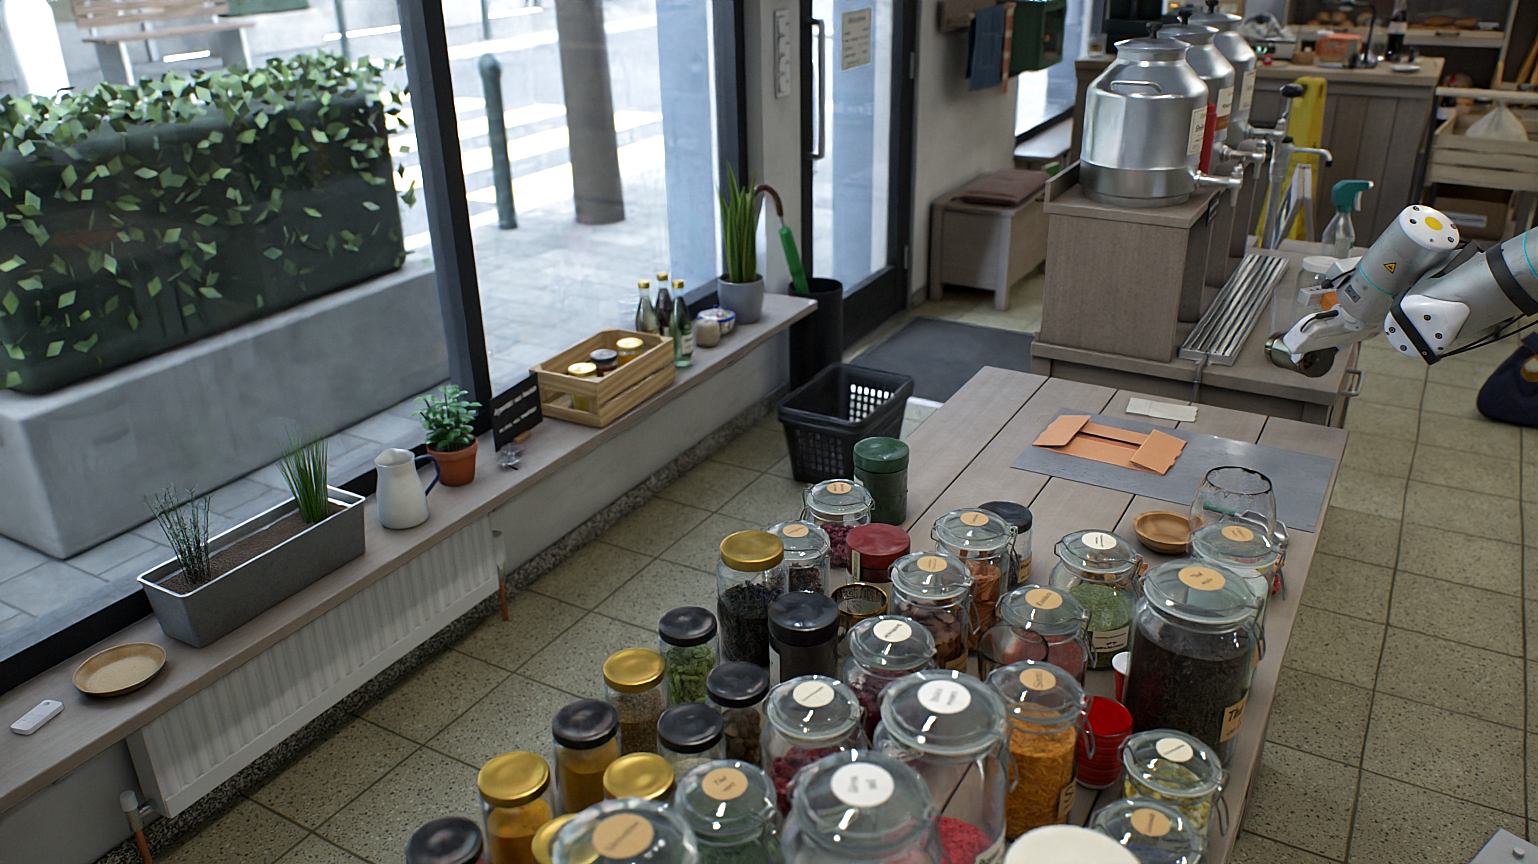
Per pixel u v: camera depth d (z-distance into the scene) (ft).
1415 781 7.882
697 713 4.190
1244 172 9.959
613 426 9.886
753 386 13.270
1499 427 12.947
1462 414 13.280
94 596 7.199
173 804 7.161
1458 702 8.630
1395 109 17.078
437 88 8.575
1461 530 10.912
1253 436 7.075
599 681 9.055
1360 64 17.392
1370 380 14.236
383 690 8.988
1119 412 7.436
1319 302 6.825
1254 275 9.570
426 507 8.399
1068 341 8.326
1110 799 4.282
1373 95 17.095
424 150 8.825
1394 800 7.722
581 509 10.836
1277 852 7.327
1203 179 7.873
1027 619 4.439
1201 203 7.927
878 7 15.534
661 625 4.696
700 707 4.220
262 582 7.270
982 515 4.999
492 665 9.270
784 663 4.703
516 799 3.816
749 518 11.377
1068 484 6.551
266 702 7.661
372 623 8.335
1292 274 9.779
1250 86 9.203
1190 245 8.541
